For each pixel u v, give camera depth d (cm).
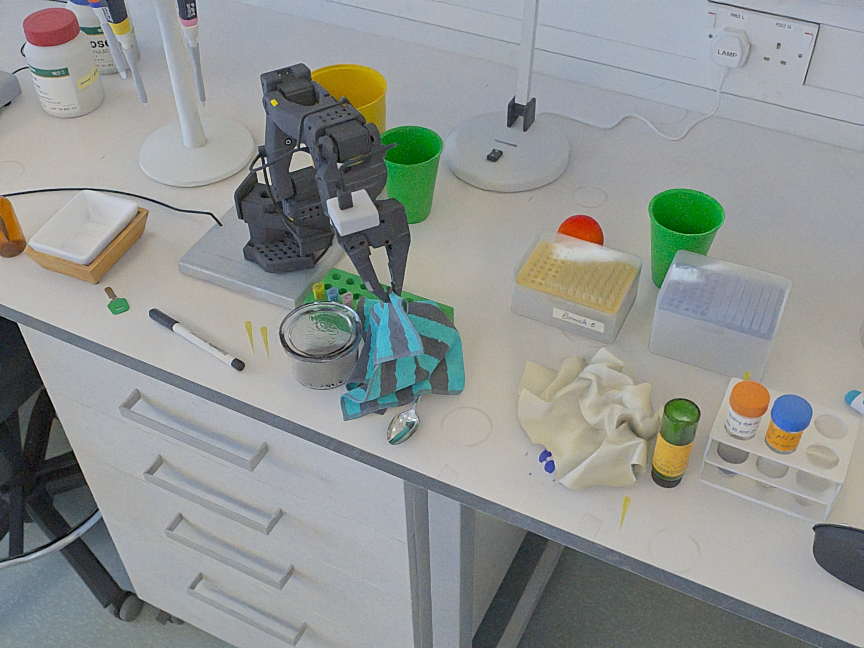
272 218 116.1
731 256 120.9
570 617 185.4
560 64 149.0
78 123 144.0
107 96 149.1
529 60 130.5
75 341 114.3
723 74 135.2
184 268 119.3
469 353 110.1
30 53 138.7
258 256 117.4
